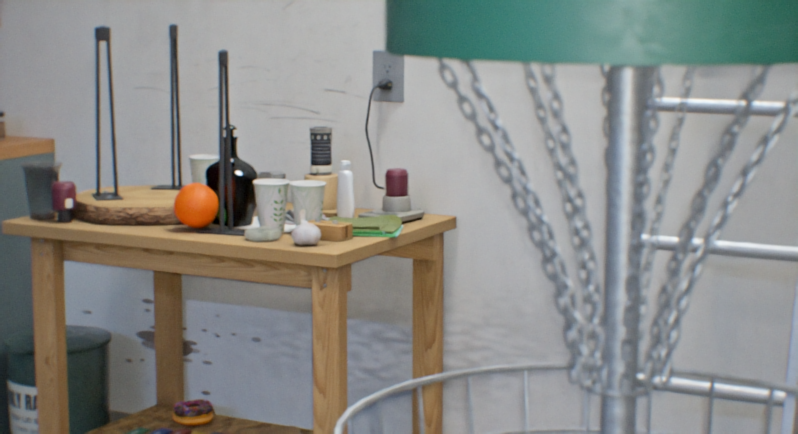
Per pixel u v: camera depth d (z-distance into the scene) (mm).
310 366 3840
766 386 2019
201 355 3997
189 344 4009
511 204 3513
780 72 3178
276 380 3895
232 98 3835
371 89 3643
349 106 3679
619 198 1728
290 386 3877
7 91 4182
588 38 1457
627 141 1716
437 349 3598
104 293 4122
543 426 3556
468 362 3625
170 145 3947
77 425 3871
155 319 3976
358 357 3769
